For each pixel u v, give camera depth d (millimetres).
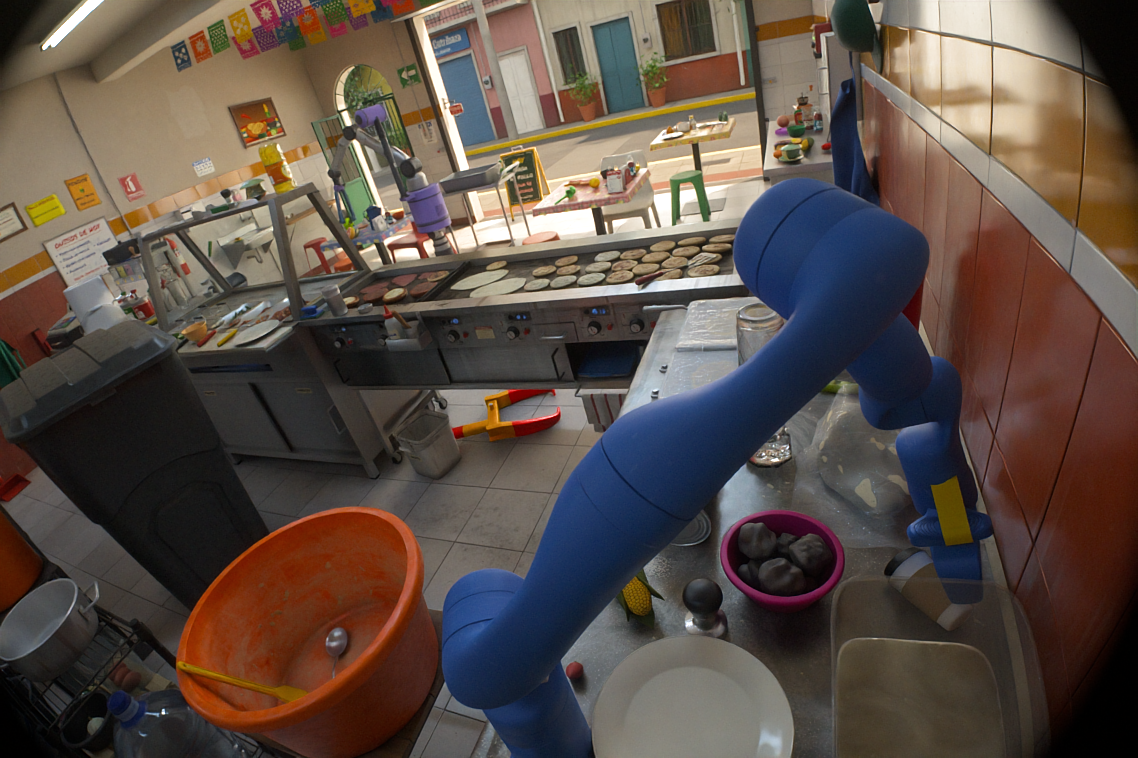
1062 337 512
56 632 1164
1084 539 451
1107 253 405
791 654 681
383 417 2860
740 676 637
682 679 657
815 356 326
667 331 1507
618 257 2112
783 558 723
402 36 6192
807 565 702
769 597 687
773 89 5214
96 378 1723
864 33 1431
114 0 3203
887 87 1444
